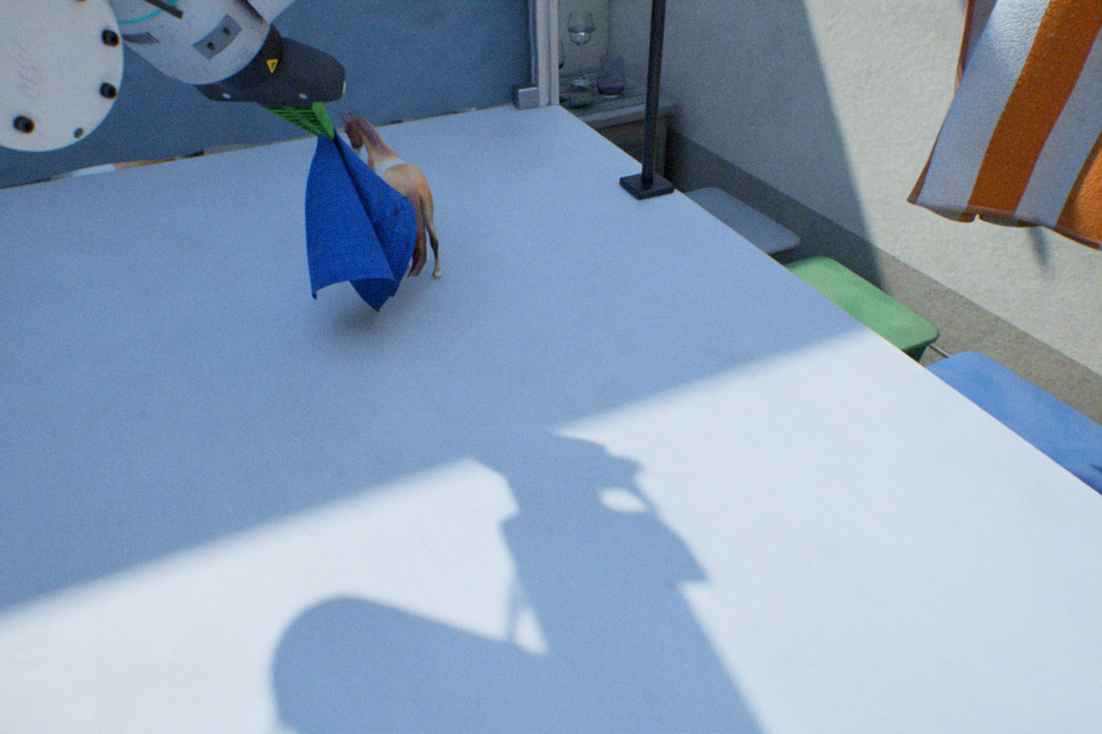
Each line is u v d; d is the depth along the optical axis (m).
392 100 1.245
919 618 0.490
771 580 0.515
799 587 0.510
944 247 1.574
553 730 0.434
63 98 0.368
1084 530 0.547
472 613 0.497
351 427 0.646
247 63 0.480
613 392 0.680
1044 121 0.845
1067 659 0.466
